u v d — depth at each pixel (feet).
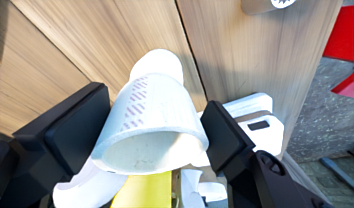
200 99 0.677
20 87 0.634
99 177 0.533
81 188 0.492
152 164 0.288
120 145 0.257
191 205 1.113
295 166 2.126
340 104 4.012
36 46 0.496
